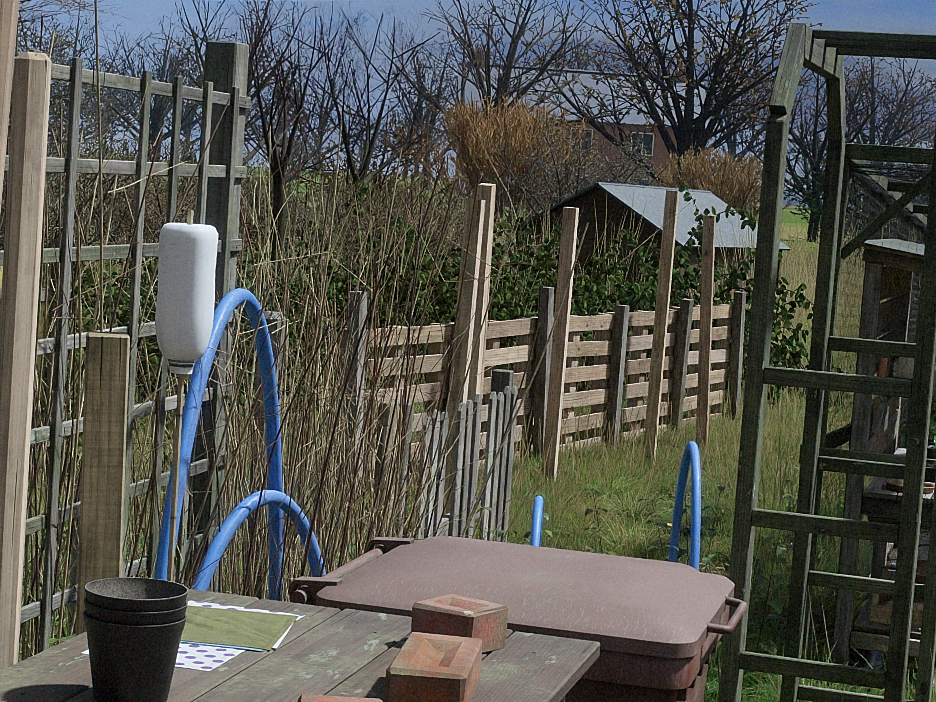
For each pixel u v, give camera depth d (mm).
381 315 17039
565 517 10703
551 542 10073
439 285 16558
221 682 2607
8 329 3011
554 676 2754
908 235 10038
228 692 2550
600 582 3406
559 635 3186
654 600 3299
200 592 3138
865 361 7325
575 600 3256
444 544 3675
